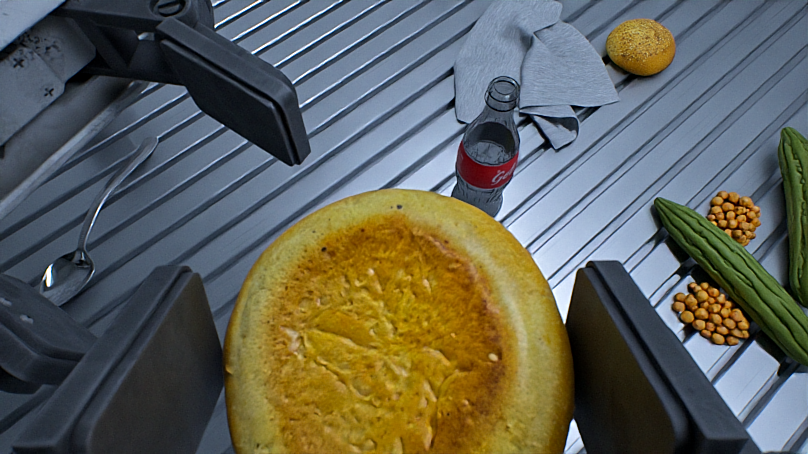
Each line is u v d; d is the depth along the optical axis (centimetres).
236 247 46.0
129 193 49.1
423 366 8.5
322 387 8.6
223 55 11.3
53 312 11.0
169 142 51.7
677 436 5.7
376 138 51.0
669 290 43.6
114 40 13.2
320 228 9.9
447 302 8.9
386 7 59.6
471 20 58.1
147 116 53.6
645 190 47.1
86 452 5.7
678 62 54.0
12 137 13.3
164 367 7.5
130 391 6.6
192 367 8.5
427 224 9.5
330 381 8.6
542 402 8.0
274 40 58.0
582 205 47.9
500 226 9.8
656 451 6.1
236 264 45.2
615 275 8.2
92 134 14.7
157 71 13.9
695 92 52.1
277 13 59.9
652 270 43.5
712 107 51.1
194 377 8.6
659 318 7.2
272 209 47.7
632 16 57.4
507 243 9.4
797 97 51.3
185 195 48.7
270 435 8.3
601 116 51.1
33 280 45.4
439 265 9.2
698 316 40.3
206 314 9.2
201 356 8.9
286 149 12.6
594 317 8.1
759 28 55.8
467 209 9.9
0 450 38.8
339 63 55.8
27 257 46.5
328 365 8.8
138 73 14.1
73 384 6.2
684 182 47.3
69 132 14.8
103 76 14.7
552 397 8.1
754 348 40.2
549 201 46.9
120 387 6.4
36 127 13.7
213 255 45.7
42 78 12.8
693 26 57.9
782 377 39.7
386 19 58.7
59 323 10.5
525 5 57.9
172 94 54.7
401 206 9.8
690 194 46.7
